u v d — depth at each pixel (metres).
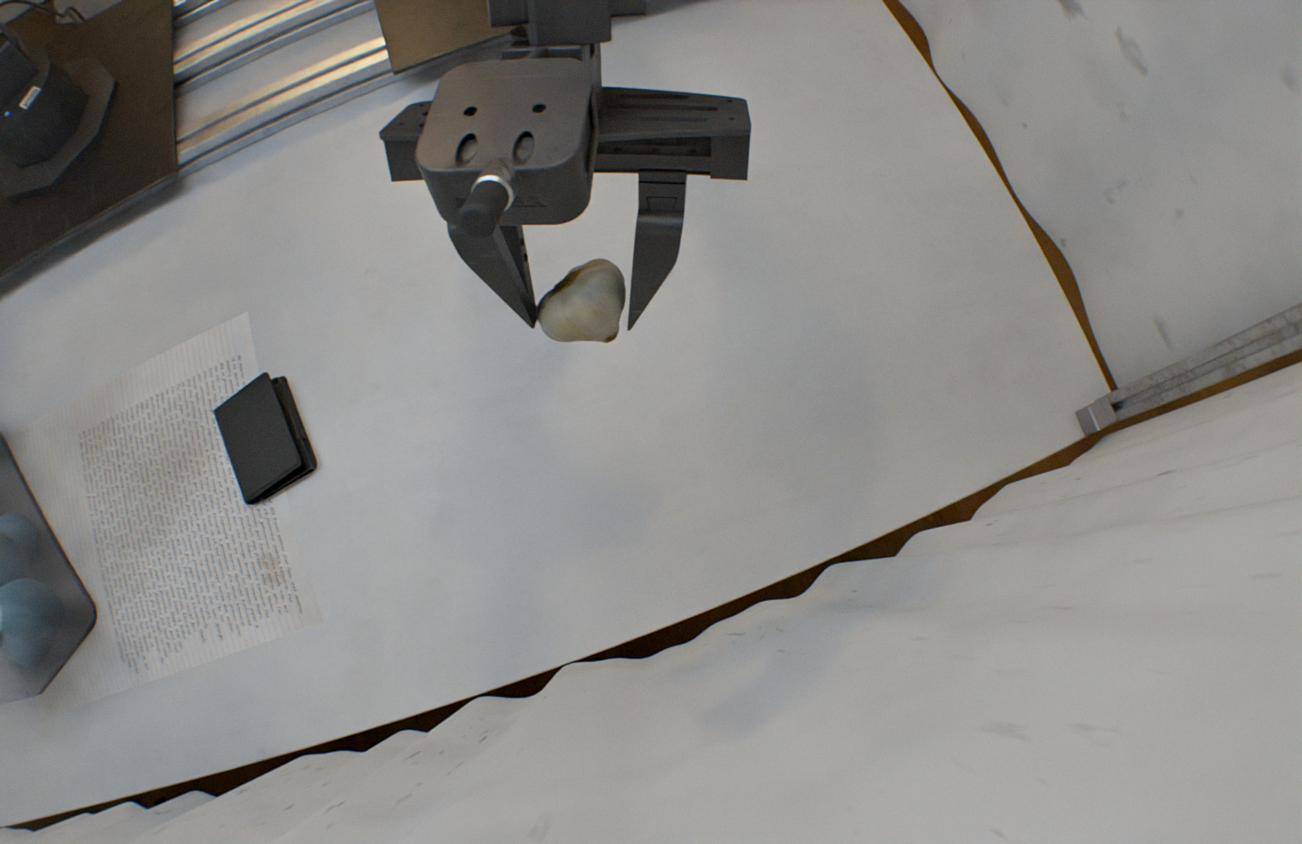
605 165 0.270
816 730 0.191
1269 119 0.366
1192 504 0.238
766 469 0.621
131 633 0.578
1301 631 0.088
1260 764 0.066
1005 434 0.630
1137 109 0.478
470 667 0.583
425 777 0.317
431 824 0.189
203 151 0.661
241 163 0.686
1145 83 0.455
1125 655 0.121
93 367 0.635
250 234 0.667
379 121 0.695
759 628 0.448
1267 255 0.407
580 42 0.221
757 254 0.664
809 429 0.629
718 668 0.386
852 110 0.703
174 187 0.681
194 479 0.612
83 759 0.548
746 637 0.430
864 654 0.248
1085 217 0.612
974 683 0.160
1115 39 0.463
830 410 0.633
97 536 0.597
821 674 0.248
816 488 0.618
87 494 0.606
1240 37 0.354
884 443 0.627
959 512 1.514
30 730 0.551
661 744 0.249
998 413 0.635
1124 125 0.501
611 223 0.669
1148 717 0.095
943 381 0.640
